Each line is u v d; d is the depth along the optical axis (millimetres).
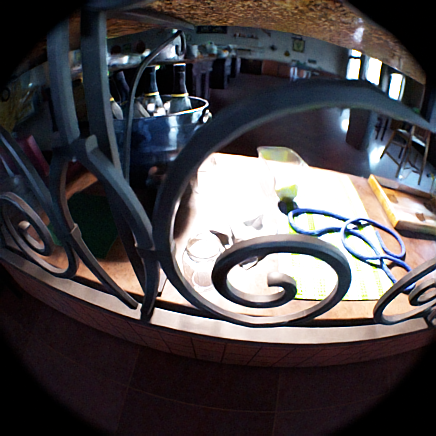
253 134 2665
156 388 685
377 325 350
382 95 96
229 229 522
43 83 6635
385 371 659
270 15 207
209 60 2799
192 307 394
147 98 610
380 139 3381
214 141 141
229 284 263
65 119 140
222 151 2241
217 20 285
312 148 2488
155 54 248
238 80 6940
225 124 132
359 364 730
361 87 98
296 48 8423
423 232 551
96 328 848
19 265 413
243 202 631
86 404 549
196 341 611
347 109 5171
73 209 576
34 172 196
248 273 455
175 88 564
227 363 795
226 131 135
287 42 8318
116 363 744
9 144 164
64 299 665
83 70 146
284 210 608
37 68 5814
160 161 593
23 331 720
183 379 732
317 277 442
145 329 627
